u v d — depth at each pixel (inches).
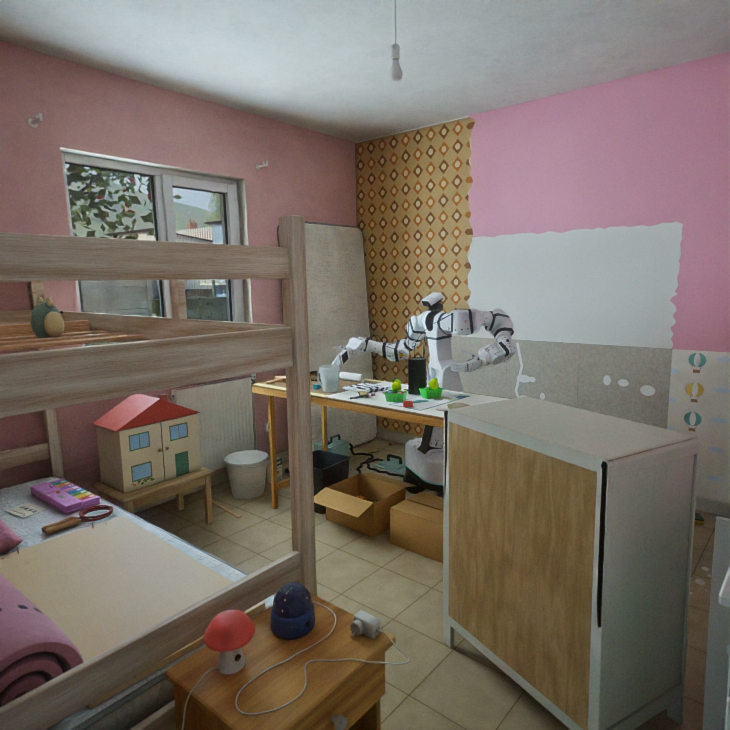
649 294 133.98
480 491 74.95
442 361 129.46
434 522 109.66
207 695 48.73
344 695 51.66
